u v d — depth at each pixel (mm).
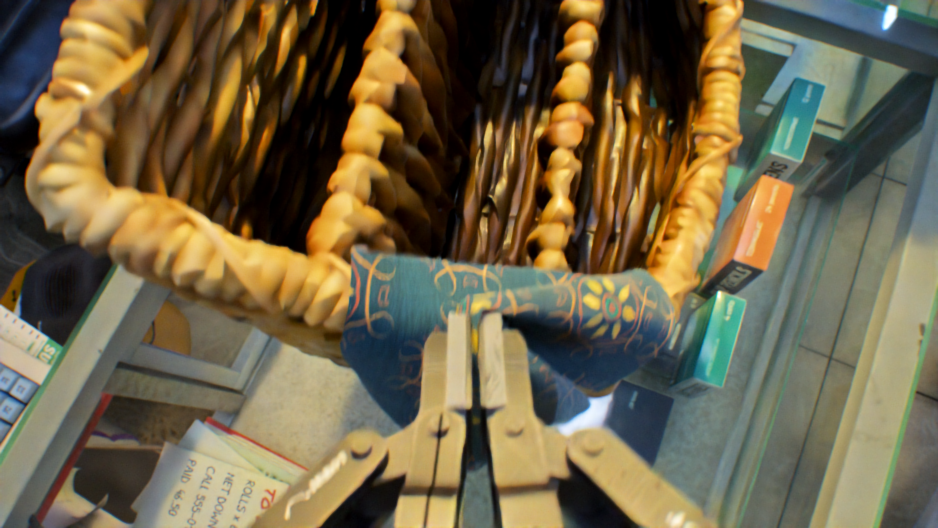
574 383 243
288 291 197
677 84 416
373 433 148
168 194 237
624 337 223
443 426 147
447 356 168
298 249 362
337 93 384
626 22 447
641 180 403
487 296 187
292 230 355
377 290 205
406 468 146
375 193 245
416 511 126
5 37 944
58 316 960
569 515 154
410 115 267
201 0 243
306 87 337
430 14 302
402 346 213
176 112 239
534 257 275
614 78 430
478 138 432
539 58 444
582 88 283
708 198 297
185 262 184
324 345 280
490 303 181
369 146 229
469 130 437
